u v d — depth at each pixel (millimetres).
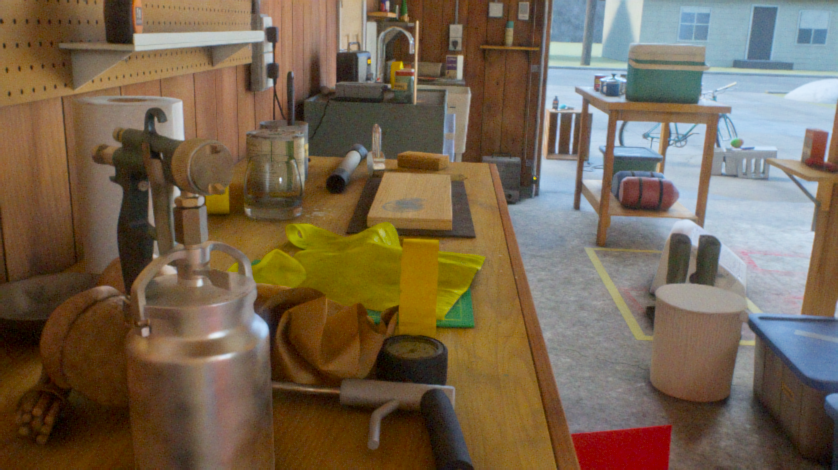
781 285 4029
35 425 607
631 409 2652
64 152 1037
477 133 5894
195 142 491
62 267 1045
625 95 4597
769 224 5327
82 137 896
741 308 2670
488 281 1056
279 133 1518
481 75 5781
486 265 1126
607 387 2810
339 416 681
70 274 916
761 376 2701
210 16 1540
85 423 655
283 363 702
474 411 698
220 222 1314
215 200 1315
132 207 557
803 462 2357
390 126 2559
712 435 2498
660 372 2788
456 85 4983
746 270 4266
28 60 891
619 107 4374
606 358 3059
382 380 730
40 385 636
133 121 886
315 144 2586
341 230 1289
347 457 617
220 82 1715
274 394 717
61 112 1025
